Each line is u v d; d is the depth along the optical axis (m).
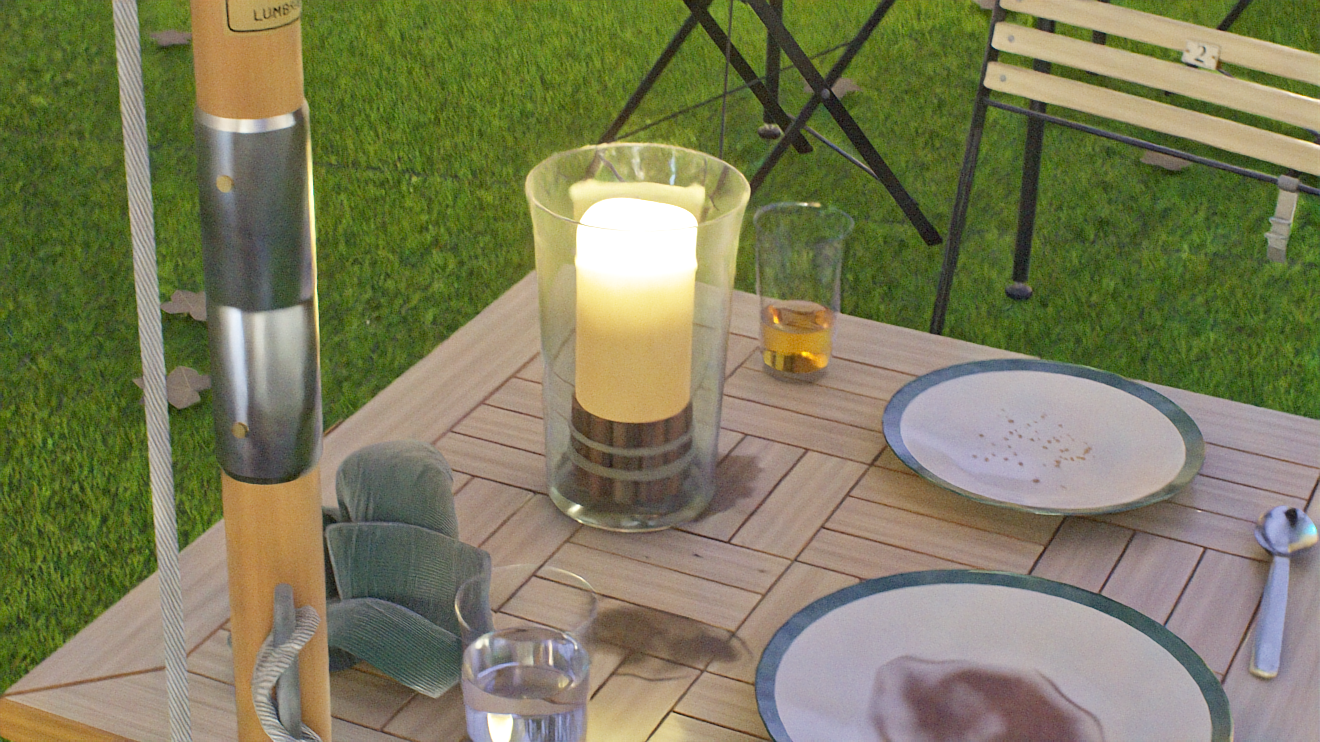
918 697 1.430
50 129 4.147
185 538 3.009
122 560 2.957
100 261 3.703
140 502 3.074
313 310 0.918
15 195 3.899
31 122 4.175
